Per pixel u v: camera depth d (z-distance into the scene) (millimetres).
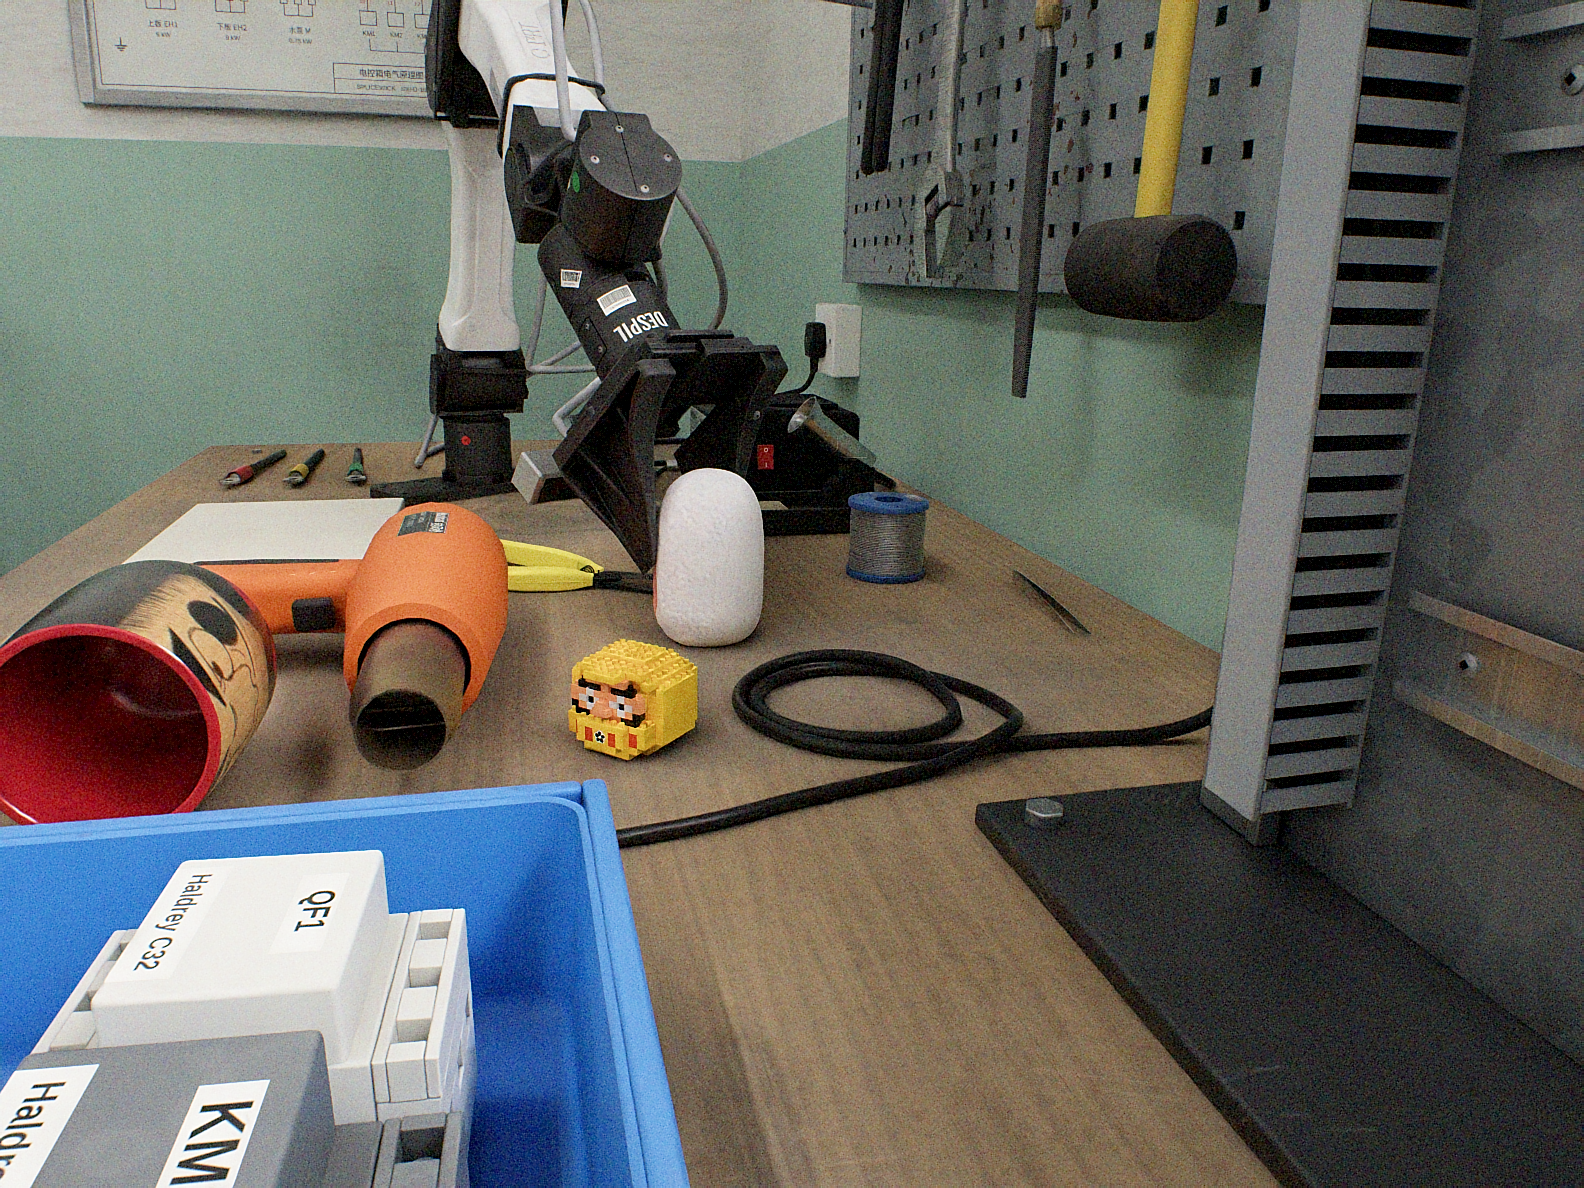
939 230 900
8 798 380
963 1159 269
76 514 1844
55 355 1770
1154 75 596
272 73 1730
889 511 758
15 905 273
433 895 300
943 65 891
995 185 913
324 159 1790
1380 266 318
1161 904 364
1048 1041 312
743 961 346
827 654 592
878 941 358
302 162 1784
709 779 470
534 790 304
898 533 765
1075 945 358
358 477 1073
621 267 637
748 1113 282
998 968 345
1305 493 328
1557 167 281
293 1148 152
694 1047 306
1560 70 277
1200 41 636
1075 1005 328
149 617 388
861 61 1228
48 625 369
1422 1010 312
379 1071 212
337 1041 209
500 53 730
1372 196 306
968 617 702
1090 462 824
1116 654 639
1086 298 646
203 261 1787
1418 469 333
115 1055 165
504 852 302
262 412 1874
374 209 1830
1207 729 534
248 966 210
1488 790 314
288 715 523
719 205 1967
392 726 435
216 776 396
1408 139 309
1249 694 356
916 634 666
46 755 417
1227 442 664
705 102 1913
